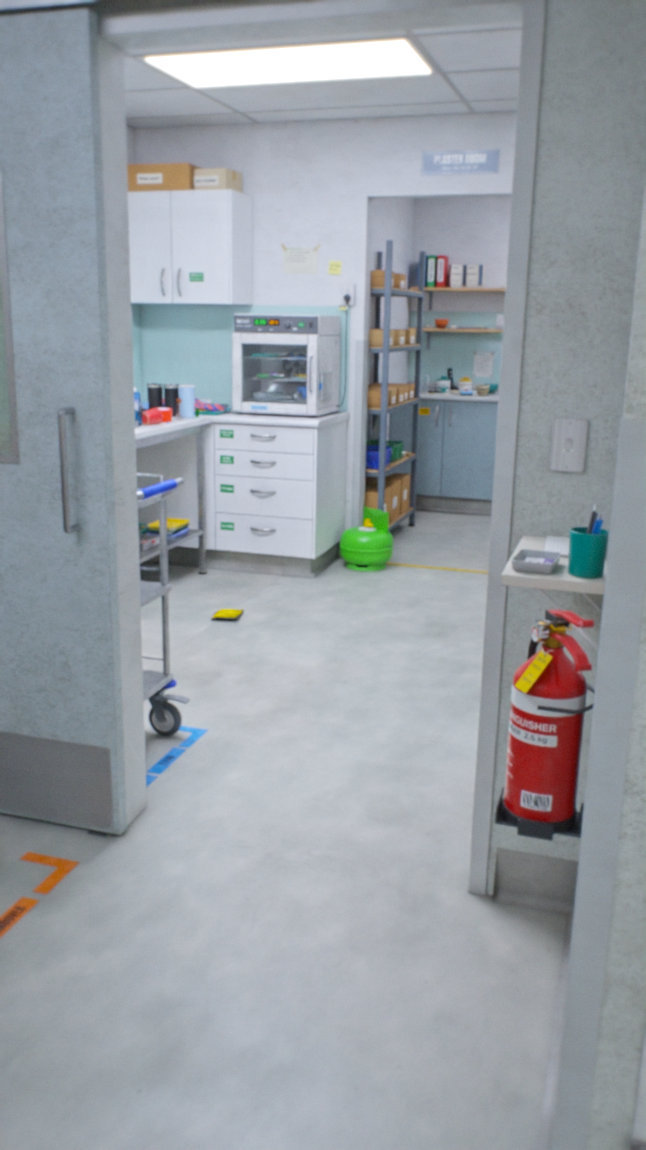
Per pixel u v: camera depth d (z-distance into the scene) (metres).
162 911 2.416
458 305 7.650
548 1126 1.783
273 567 5.621
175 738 3.411
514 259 2.120
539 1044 1.991
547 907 2.452
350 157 5.469
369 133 5.407
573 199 2.064
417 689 3.901
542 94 2.034
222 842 2.739
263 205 5.681
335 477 5.698
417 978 2.185
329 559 5.896
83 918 2.383
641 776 1.269
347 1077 1.896
